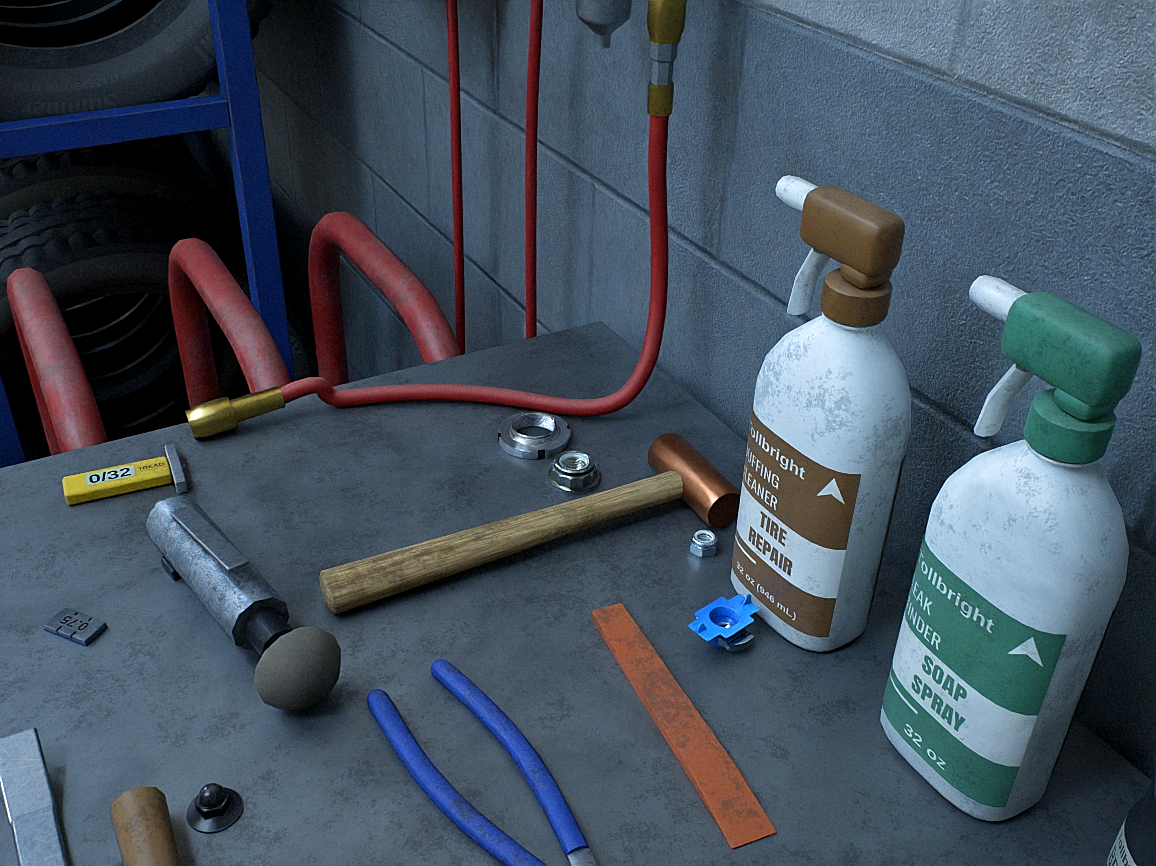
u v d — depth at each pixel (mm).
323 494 856
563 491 863
